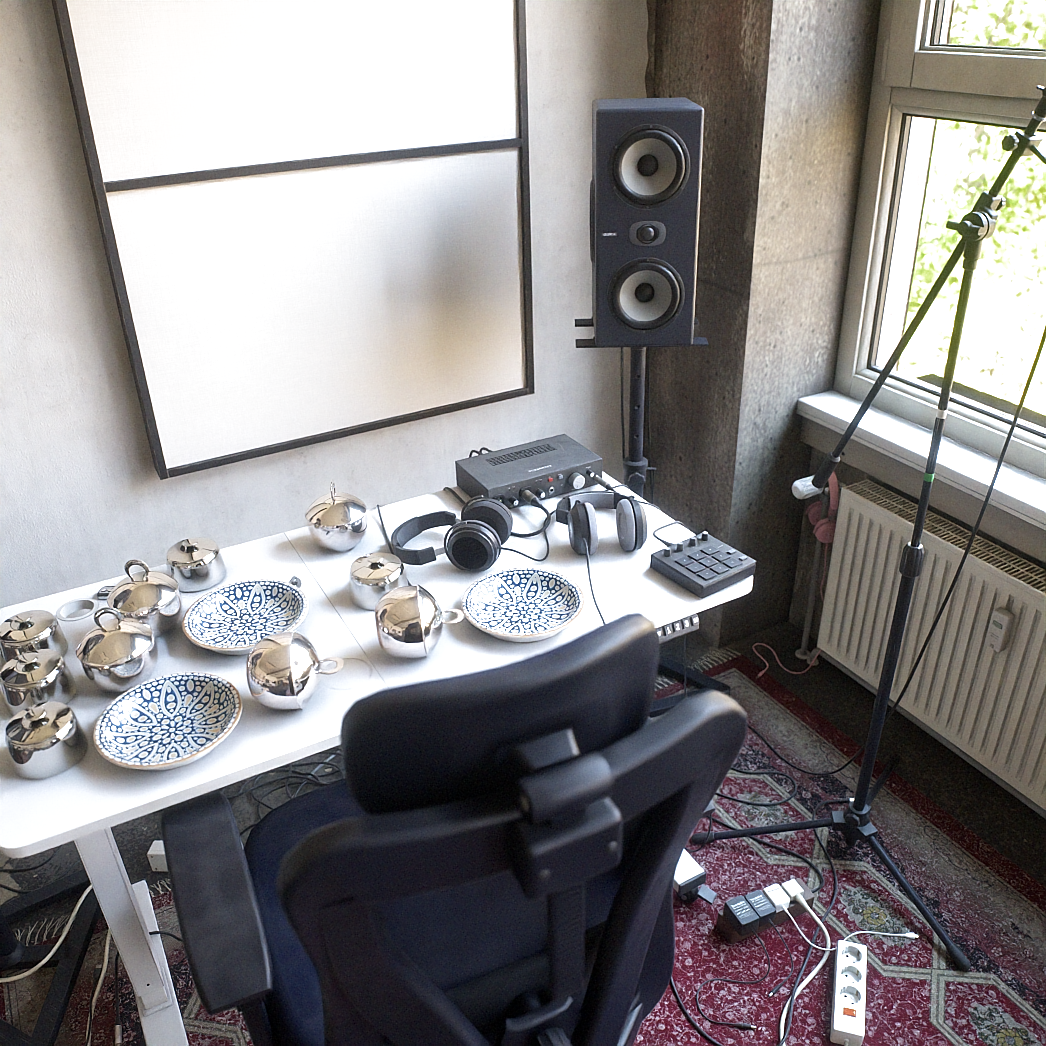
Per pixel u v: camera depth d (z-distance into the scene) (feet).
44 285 6.153
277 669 4.153
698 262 7.826
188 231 6.245
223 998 3.230
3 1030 5.590
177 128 5.943
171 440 6.802
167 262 6.261
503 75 6.865
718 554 5.275
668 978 3.942
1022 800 6.988
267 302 6.716
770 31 6.446
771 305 7.532
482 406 8.268
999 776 6.984
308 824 4.825
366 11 6.202
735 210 7.257
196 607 4.965
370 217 6.828
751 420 7.967
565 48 7.244
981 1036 5.520
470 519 5.532
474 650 4.734
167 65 5.762
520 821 2.530
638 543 5.418
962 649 7.006
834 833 6.984
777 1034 5.601
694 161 5.976
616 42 7.430
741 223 7.238
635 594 5.143
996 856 6.725
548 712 2.547
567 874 2.538
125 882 5.010
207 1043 5.629
